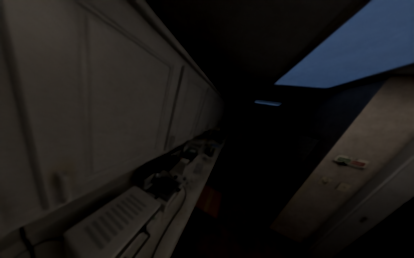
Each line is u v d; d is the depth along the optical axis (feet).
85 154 0.814
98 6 0.581
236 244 3.293
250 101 9.543
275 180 4.483
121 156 1.097
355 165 2.588
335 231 2.817
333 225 2.846
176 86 1.465
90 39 0.602
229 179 6.449
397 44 1.486
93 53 0.634
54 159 0.658
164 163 2.366
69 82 0.594
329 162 2.781
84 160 0.828
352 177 2.655
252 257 3.058
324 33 1.511
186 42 2.371
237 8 1.397
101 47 0.655
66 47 0.541
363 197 2.527
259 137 9.760
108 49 0.687
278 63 2.523
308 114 4.185
